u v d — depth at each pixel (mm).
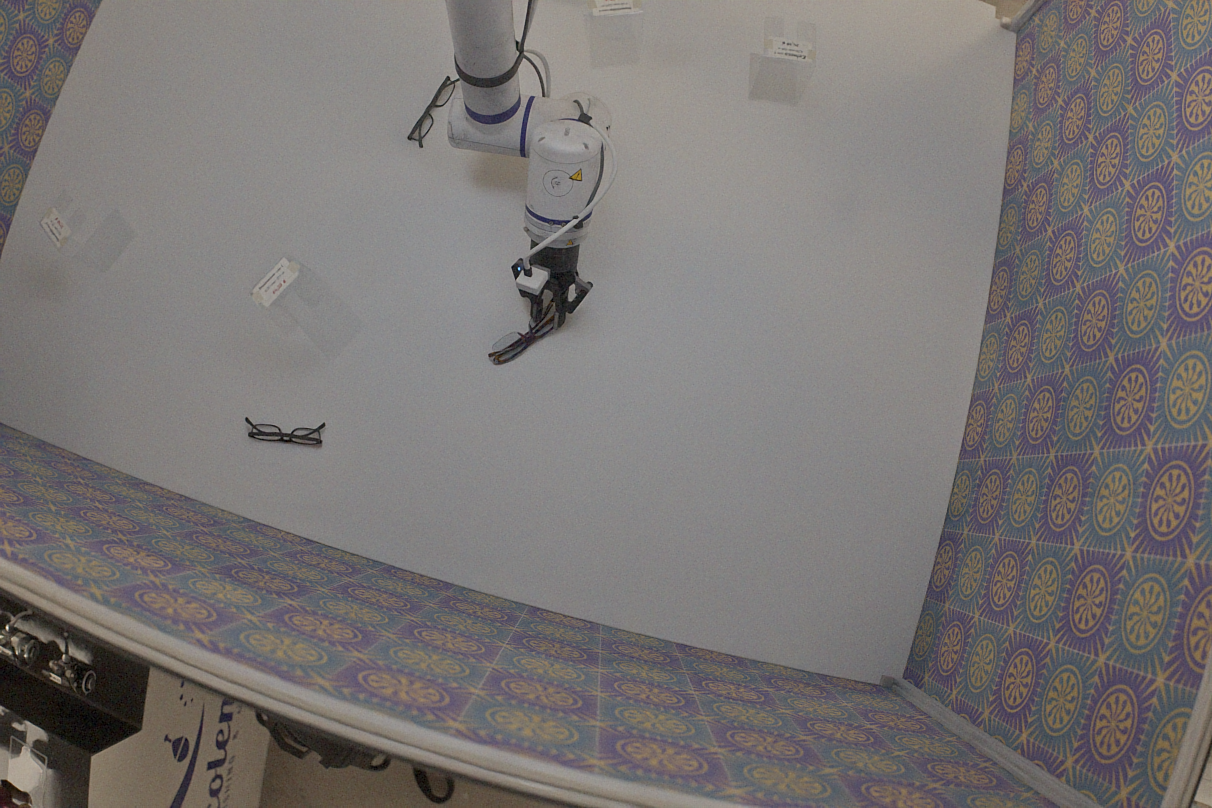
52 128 1487
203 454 1414
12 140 1390
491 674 885
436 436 1418
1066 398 1064
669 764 718
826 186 1464
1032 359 1204
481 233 1455
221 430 1419
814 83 1485
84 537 864
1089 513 927
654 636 1382
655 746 765
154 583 798
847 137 1474
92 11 1501
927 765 869
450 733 657
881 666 1374
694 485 1409
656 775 679
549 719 774
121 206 1465
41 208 1467
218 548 1082
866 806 689
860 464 1411
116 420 1421
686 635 1382
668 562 1395
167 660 583
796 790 708
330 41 1498
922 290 1444
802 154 1470
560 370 1429
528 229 1279
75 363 1432
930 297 1442
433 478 1410
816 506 1404
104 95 1493
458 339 1435
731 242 1452
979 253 1451
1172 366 812
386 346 1434
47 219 1286
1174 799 567
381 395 1425
